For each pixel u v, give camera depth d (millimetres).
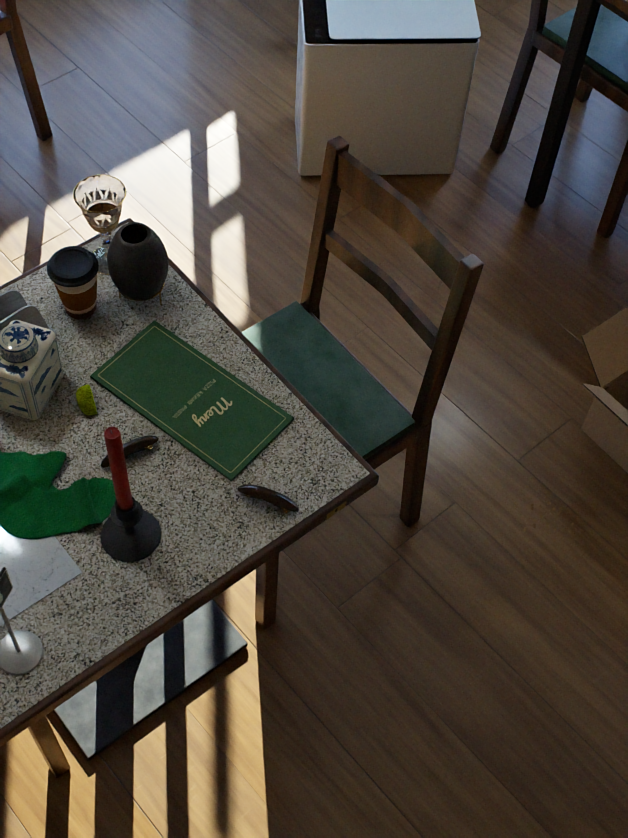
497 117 3375
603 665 2432
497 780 2292
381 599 2506
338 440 1852
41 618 1668
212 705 2366
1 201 3146
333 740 2330
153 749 2312
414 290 2999
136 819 2235
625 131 3353
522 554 2575
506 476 2688
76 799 2254
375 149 3139
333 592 2513
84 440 1841
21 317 1875
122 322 1976
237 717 2353
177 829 2226
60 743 2315
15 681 1615
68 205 3143
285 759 2307
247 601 2497
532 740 2339
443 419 2774
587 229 3133
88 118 3337
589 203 3189
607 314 2967
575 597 2519
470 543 2587
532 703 2382
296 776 2288
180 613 1681
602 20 2903
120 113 3351
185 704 2366
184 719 2348
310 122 3052
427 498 2650
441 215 3151
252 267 3031
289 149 3282
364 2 2916
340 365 2282
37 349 1790
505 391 2824
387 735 2338
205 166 3237
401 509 2571
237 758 2306
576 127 3358
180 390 1893
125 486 1612
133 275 1897
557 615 2494
